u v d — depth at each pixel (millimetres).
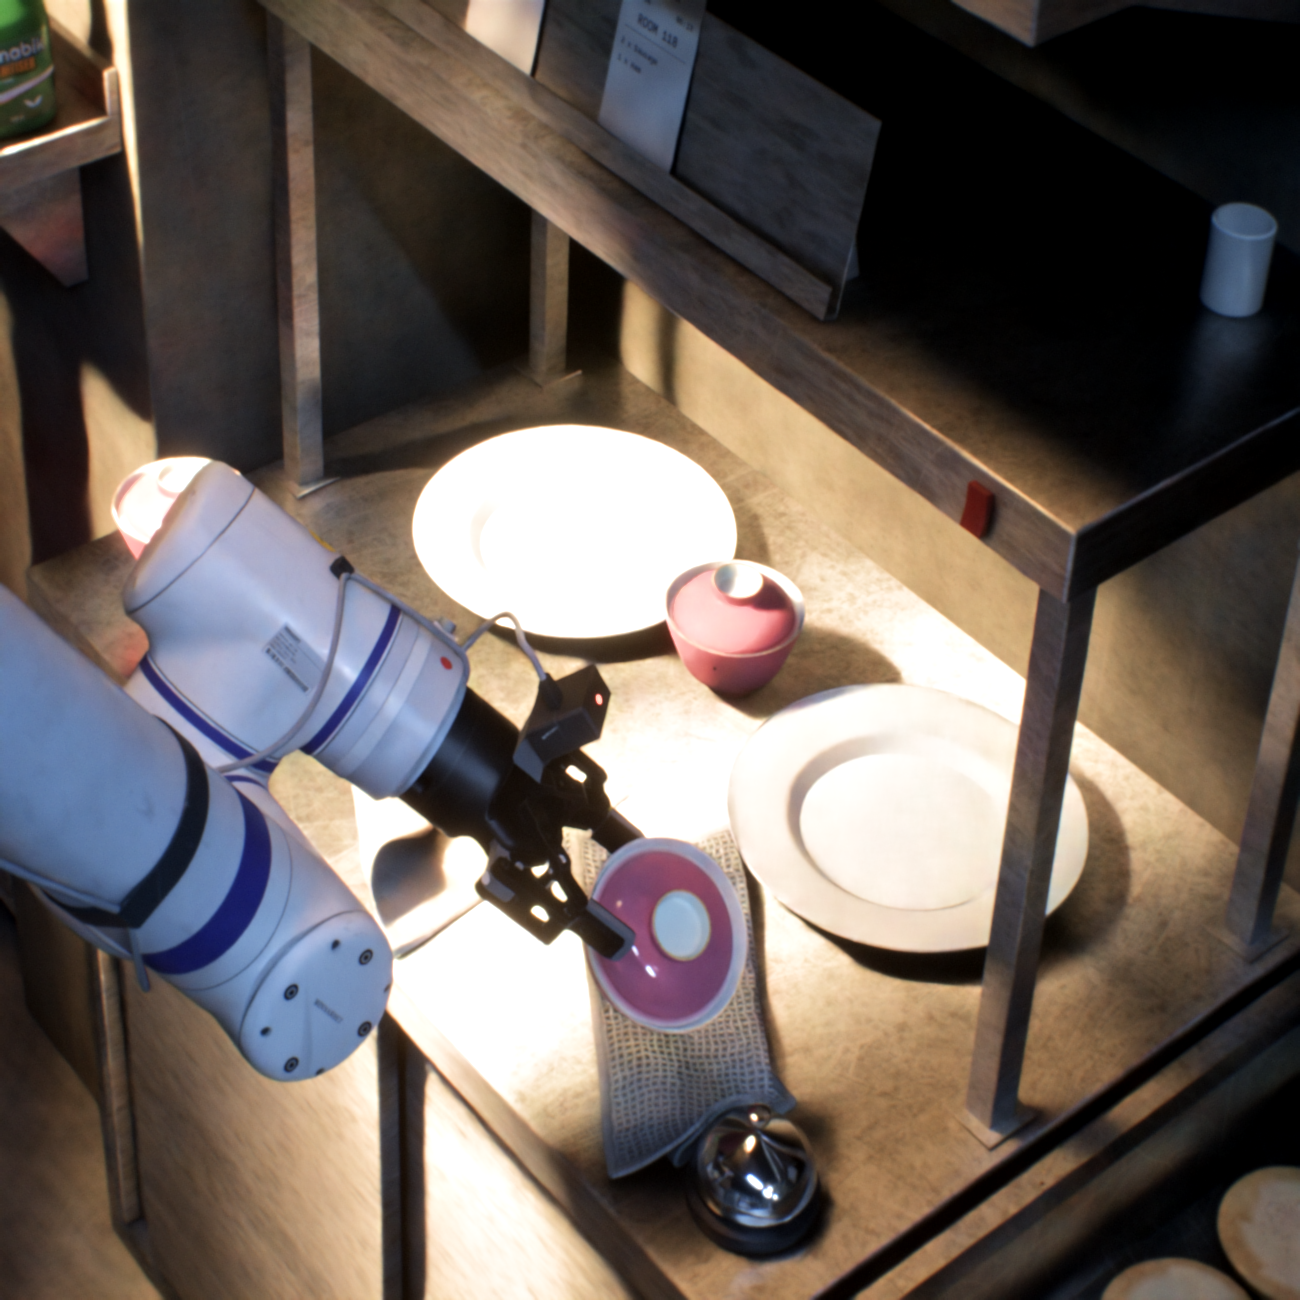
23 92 2047
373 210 2295
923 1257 1687
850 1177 1733
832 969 1872
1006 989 1699
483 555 2199
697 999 1666
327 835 1951
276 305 2271
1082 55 1864
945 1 1956
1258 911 1888
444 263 2378
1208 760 1990
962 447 1540
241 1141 2260
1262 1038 1748
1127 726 2049
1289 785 1830
